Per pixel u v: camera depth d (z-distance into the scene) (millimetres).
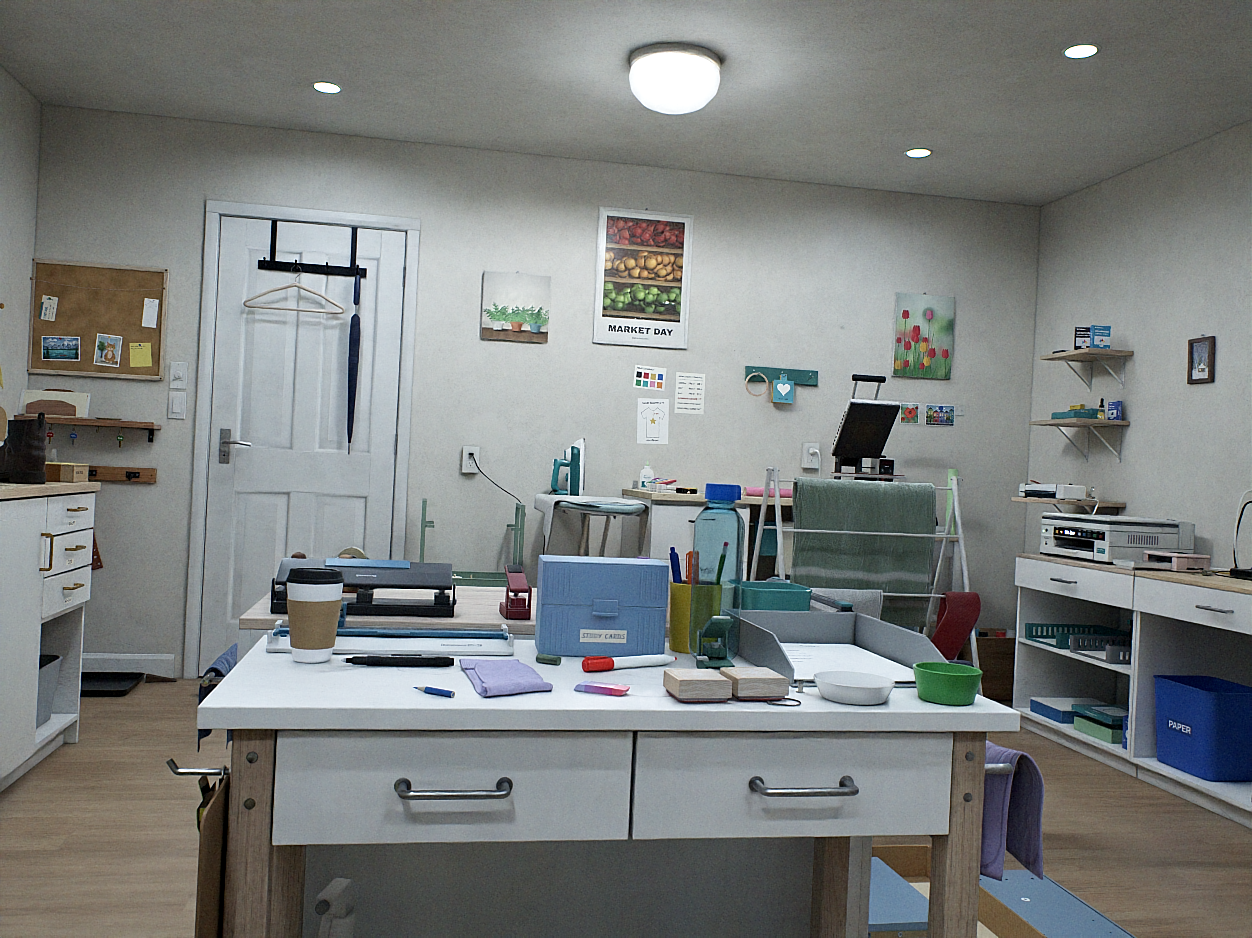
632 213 4893
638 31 3421
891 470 4888
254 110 4398
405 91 4083
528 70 3805
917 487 3174
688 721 1086
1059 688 4455
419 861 1466
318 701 1042
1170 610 3505
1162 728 3610
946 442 5200
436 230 4743
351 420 4633
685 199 4951
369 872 1453
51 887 2344
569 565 1356
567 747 1074
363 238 4688
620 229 4884
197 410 4551
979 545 5237
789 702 1145
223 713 1003
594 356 4878
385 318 4707
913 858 2650
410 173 4721
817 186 5069
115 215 4498
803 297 5060
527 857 1493
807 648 1475
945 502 5202
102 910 2240
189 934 2149
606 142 4596
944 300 5167
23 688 2932
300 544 4649
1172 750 3562
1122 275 4631
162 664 4532
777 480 3085
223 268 4581
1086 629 4476
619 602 1366
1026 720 4379
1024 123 4102
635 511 3660
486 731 1060
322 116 4432
